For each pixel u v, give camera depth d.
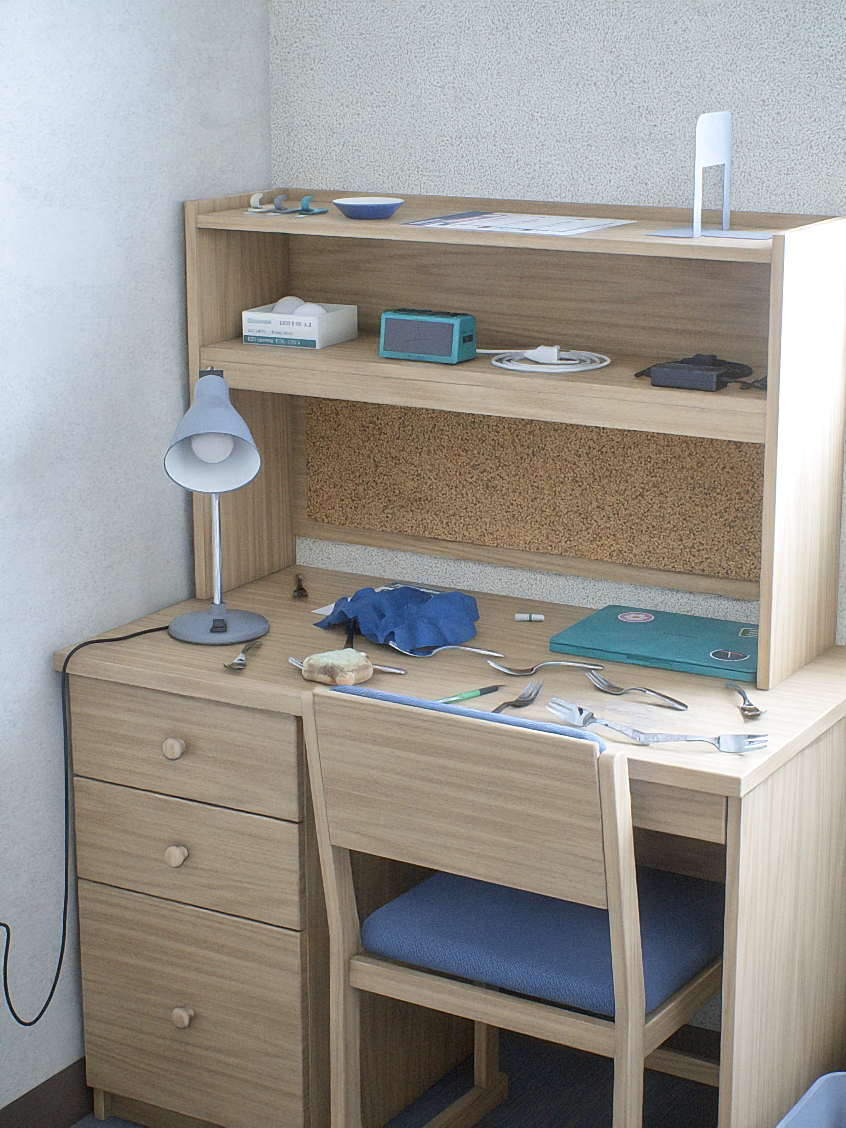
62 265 3.215
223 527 3.574
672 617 3.383
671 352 3.338
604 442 3.419
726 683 3.111
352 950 3.109
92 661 3.250
